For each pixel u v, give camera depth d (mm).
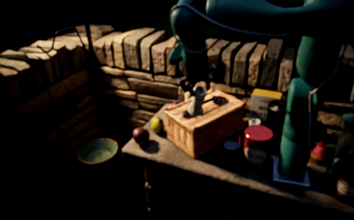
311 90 763
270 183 984
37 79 1389
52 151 1541
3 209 1316
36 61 1368
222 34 5843
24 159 1379
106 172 2028
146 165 1158
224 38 5563
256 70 1297
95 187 1940
